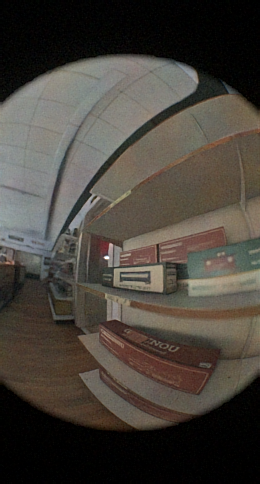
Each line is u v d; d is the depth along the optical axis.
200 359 0.167
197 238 0.388
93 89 0.458
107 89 0.497
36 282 5.339
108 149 1.711
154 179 0.305
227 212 0.368
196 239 0.390
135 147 0.474
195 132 0.312
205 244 0.358
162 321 0.509
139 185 0.345
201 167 0.227
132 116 1.038
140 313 0.637
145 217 0.539
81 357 0.717
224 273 0.202
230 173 0.205
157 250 0.536
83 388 0.294
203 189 0.310
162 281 0.340
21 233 5.910
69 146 1.476
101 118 1.052
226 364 0.131
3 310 0.933
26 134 0.850
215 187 0.284
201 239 0.374
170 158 0.519
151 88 0.475
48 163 1.773
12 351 0.310
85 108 0.781
